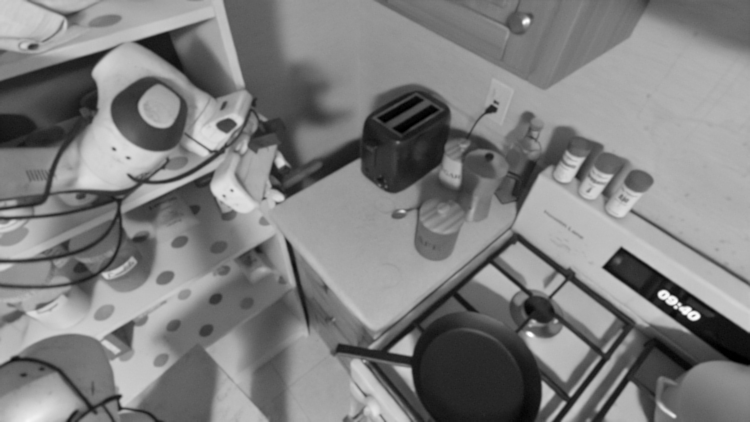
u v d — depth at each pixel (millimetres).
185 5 634
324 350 1723
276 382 1633
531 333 892
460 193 1022
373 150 977
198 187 1211
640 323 885
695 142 753
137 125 477
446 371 784
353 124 1663
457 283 969
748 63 639
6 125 841
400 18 1189
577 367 849
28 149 479
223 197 614
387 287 906
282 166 734
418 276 927
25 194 464
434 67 1182
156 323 1296
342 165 1791
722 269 831
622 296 895
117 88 494
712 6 638
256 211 1161
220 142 615
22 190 457
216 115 582
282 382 1634
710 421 637
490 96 1068
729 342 752
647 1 687
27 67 530
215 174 627
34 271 821
